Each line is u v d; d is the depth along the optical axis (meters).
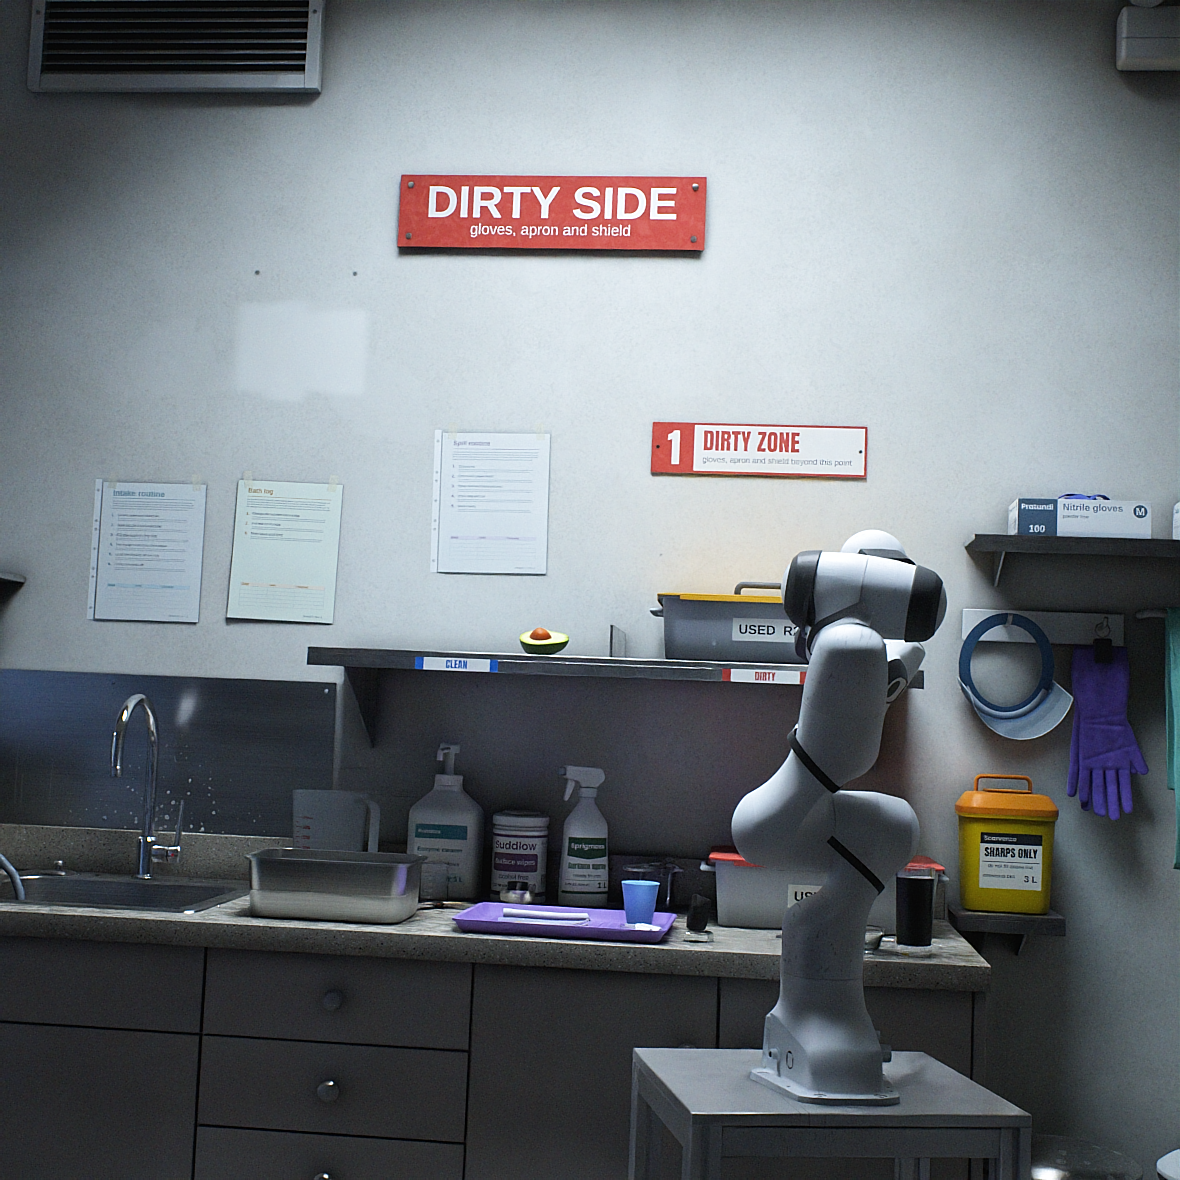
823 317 3.311
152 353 3.449
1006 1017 3.158
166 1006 2.738
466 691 3.320
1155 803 3.164
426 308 3.397
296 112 3.463
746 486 3.297
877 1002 2.621
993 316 3.276
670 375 3.333
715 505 3.301
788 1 3.374
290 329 3.422
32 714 3.404
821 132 3.344
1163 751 3.171
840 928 2.236
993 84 3.316
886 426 3.279
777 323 3.319
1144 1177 3.108
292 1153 2.696
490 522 3.341
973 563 3.239
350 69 3.459
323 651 3.039
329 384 3.404
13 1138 2.746
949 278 3.292
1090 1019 3.142
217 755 3.357
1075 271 3.267
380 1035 2.698
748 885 2.912
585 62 3.407
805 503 3.282
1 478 3.460
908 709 3.227
